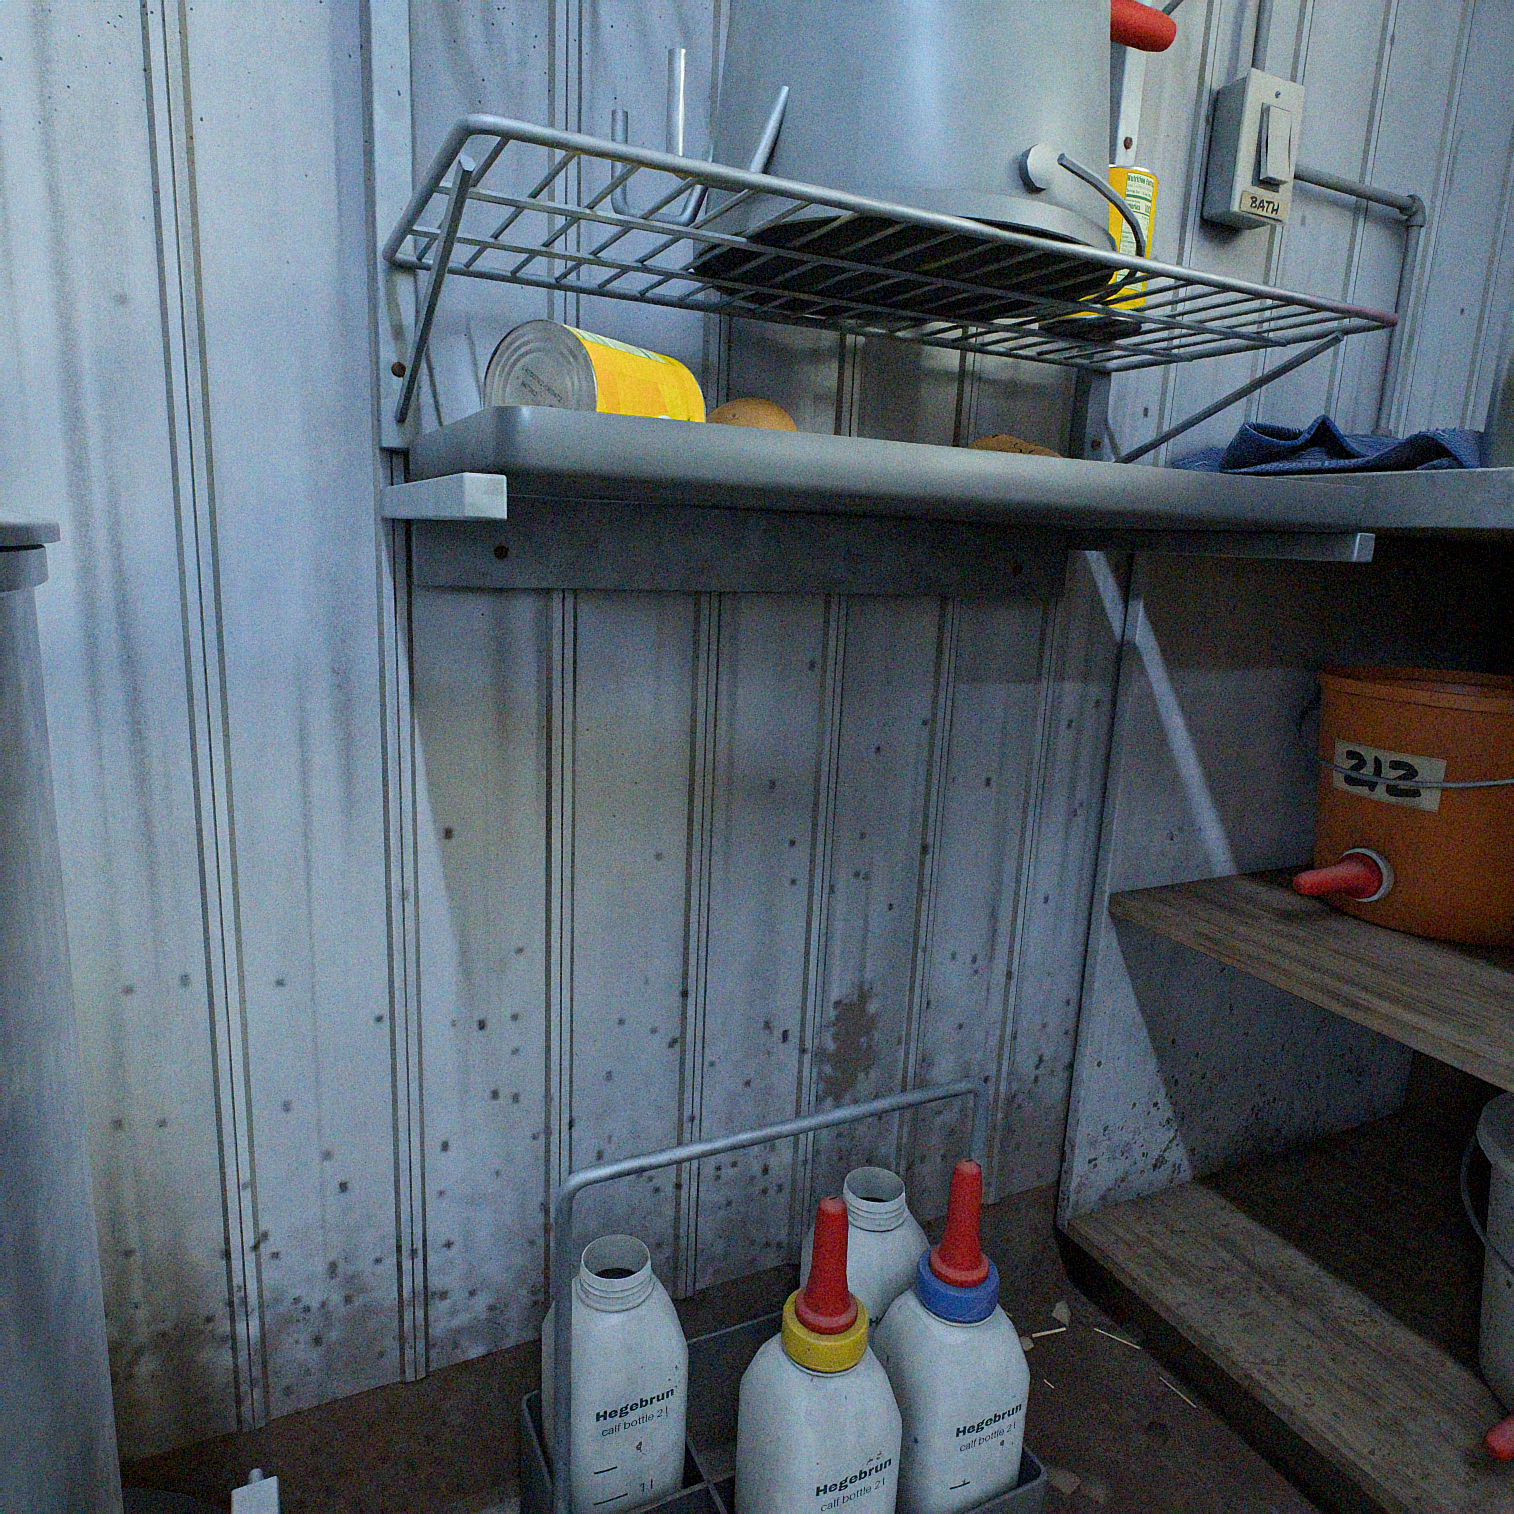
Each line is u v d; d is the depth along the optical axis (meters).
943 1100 1.060
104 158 0.606
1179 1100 1.189
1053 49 0.544
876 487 0.535
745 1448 0.751
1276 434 0.967
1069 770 1.045
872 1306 0.850
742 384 0.808
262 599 0.690
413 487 0.568
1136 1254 1.094
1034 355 0.880
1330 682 1.021
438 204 0.689
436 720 0.757
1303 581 1.103
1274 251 1.020
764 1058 0.949
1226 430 1.046
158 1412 0.769
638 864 0.852
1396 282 1.111
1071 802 1.055
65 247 0.607
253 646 0.693
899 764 0.949
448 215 0.491
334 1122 0.784
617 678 0.812
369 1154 0.801
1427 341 1.153
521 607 0.767
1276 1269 1.081
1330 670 1.111
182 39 0.609
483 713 0.771
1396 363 1.099
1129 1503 0.927
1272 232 1.017
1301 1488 0.949
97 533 0.642
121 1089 0.713
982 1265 0.778
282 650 0.702
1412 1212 1.187
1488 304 1.179
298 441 0.681
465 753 0.771
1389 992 0.850
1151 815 1.073
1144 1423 1.013
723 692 0.855
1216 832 1.123
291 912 0.739
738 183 0.478
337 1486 0.847
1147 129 0.928
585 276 0.740
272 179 0.645
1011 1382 0.768
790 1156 0.986
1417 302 1.129
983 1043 1.069
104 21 0.594
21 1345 0.283
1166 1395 1.048
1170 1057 1.166
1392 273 1.106
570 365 0.512
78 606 0.645
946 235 0.558
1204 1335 0.985
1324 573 1.116
